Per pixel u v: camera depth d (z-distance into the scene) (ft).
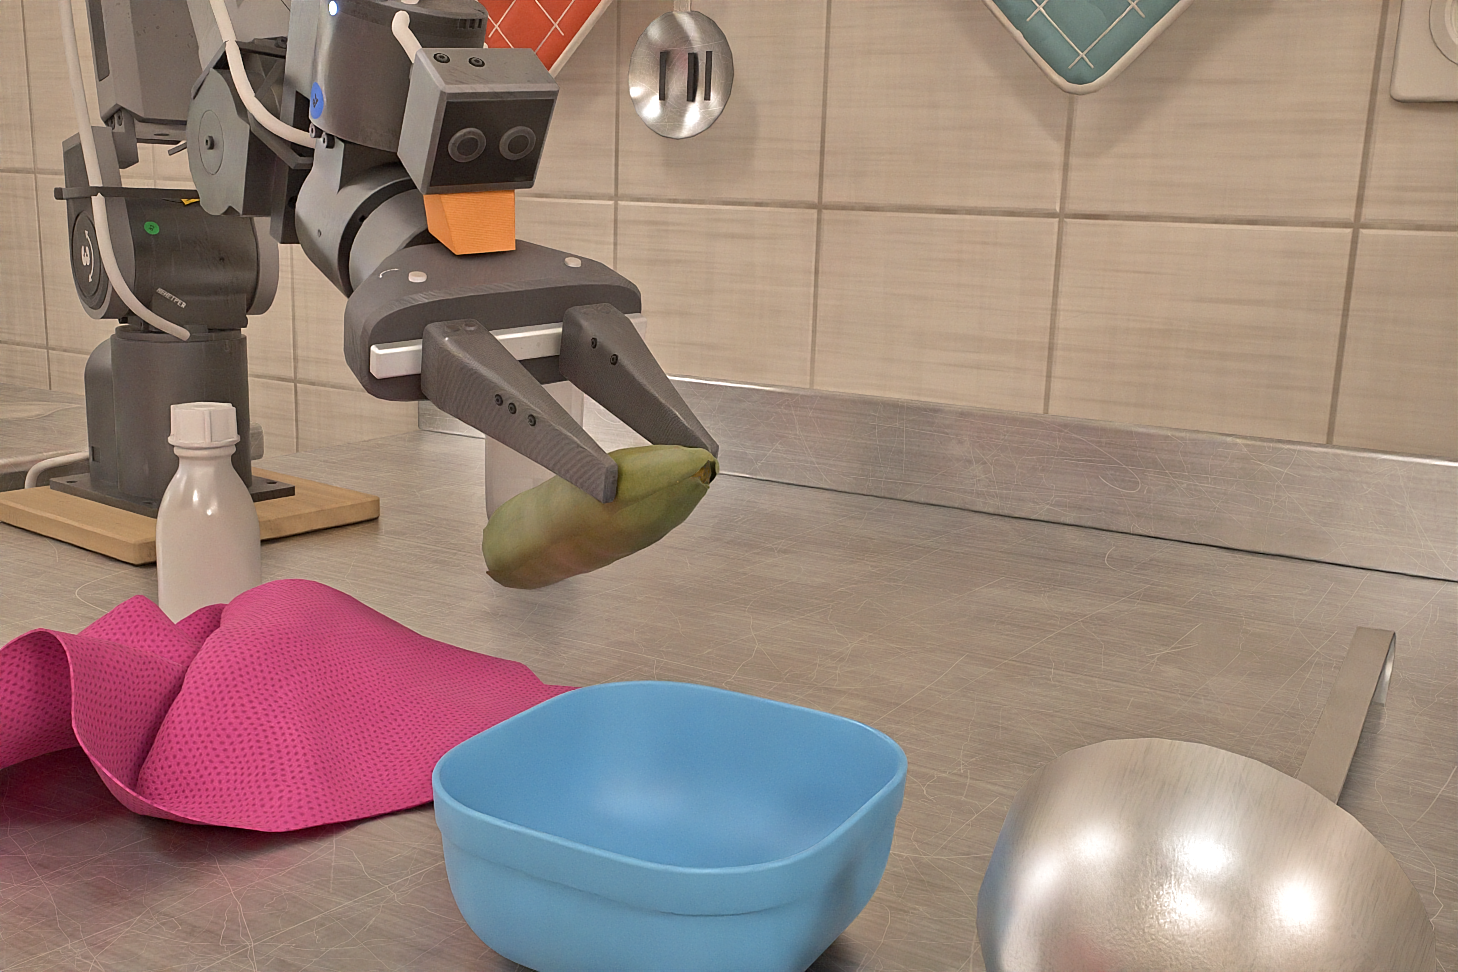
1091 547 2.473
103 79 2.304
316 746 1.371
